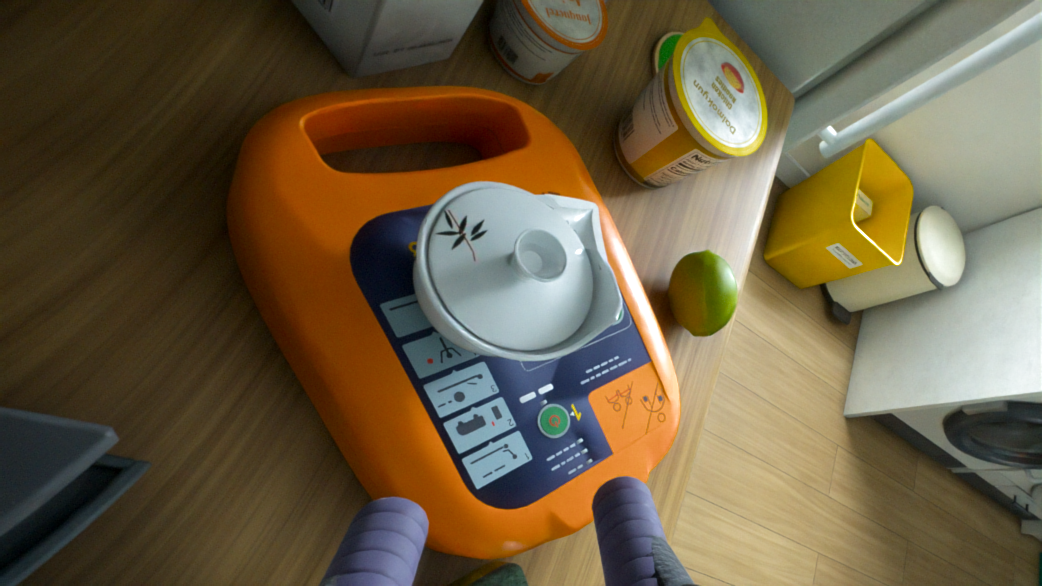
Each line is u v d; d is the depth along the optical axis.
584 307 0.345
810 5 0.635
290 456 0.357
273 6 0.391
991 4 0.598
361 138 0.387
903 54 0.656
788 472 1.909
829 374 2.109
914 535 2.287
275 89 0.382
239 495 0.343
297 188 0.320
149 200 0.343
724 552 1.700
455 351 0.355
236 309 0.353
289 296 0.319
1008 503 2.652
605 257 0.353
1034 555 2.852
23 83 0.335
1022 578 2.749
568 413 0.394
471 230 0.308
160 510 0.327
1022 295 1.825
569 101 0.508
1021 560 2.769
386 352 0.332
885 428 2.272
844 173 1.810
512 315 0.314
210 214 0.354
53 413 0.317
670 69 0.448
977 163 1.847
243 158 0.316
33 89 0.336
